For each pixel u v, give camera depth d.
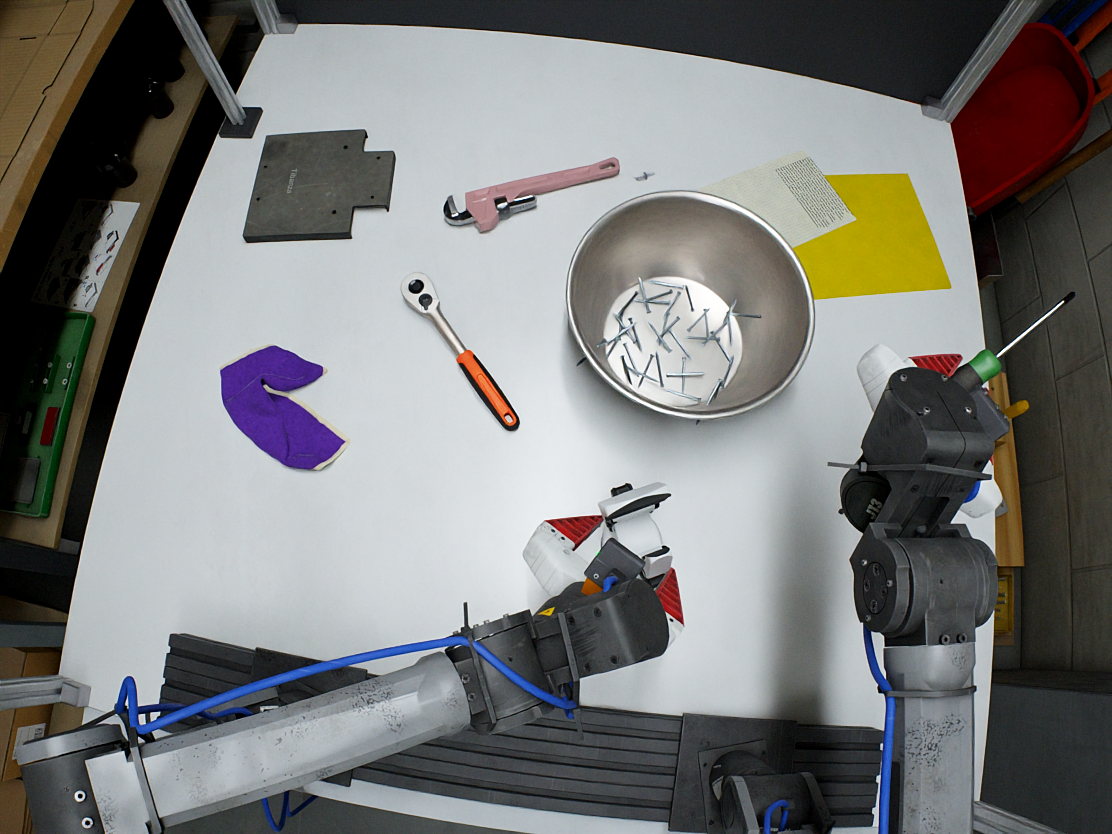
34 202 1.279
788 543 0.808
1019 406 1.368
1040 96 1.263
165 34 1.271
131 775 0.298
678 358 0.873
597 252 0.799
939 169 0.986
